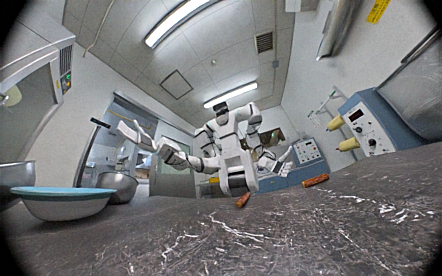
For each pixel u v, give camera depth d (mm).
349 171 162
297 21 509
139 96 1086
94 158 1941
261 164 538
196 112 2043
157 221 161
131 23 367
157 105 1441
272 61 1110
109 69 610
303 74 943
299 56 830
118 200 238
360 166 144
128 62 697
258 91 1722
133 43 543
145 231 110
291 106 1665
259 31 714
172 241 96
